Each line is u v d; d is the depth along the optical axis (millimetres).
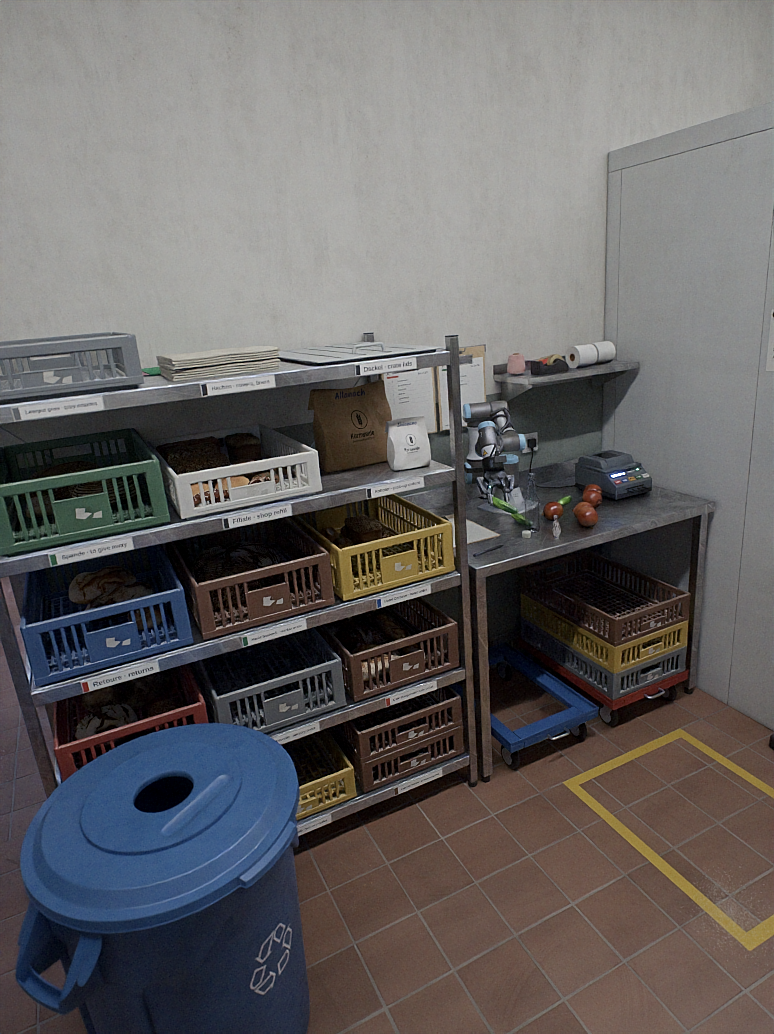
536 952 1832
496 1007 1701
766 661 2586
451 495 2837
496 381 2819
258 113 2161
